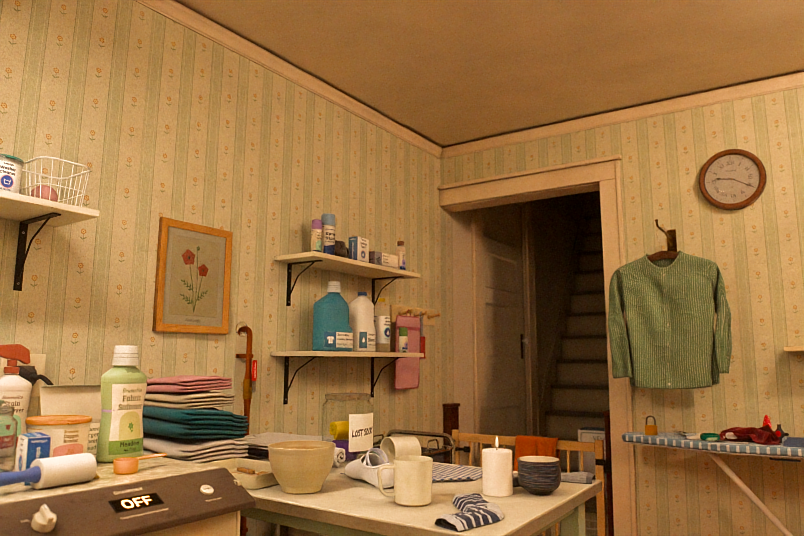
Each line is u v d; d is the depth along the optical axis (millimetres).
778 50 2452
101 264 1848
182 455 1609
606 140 3099
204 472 1241
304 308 2580
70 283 1763
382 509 1266
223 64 2318
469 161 3544
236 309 2275
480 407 3787
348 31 2355
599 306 5225
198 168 2183
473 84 2813
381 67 2652
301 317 2561
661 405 2789
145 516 1046
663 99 2951
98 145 1870
